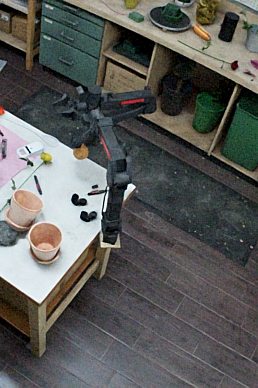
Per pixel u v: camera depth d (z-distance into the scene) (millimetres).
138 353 2714
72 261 2015
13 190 2180
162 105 3748
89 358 2645
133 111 2365
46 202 2171
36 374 2533
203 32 3122
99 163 3514
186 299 2975
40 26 3876
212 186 3561
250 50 3167
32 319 2176
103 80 3835
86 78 3752
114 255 3083
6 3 3634
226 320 2927
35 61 4110
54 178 2260
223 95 3427
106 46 3521
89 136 2025
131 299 2916
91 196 2233
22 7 3577
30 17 3583
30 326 2270
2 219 2078
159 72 3574
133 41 3527
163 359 2711
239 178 3661
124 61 3492
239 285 3094
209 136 3710
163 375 2651
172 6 3112
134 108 2368
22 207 1935
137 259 3093
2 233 1978
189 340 2809
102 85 3866
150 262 3095
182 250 3189
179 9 3120
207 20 3214
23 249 2008
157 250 3158
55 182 2247
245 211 3471
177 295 2982
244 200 3532
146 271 3054
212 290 3042
